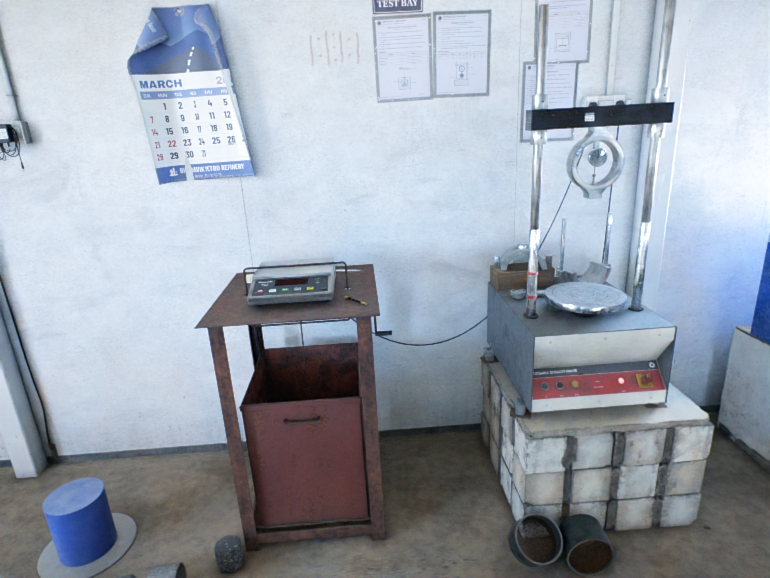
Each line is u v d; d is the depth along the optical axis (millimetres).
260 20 1971
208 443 2552
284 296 1699
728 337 2524
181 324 2346
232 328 2365
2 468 2516
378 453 1834
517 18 2018
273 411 1790
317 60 2027
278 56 2014
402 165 2174
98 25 1946
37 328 2314
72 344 2347
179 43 1978
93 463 2516
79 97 2022
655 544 1874
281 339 2396
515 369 1943
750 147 2231
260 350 2264
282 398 2299
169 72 2010
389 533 1990
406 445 2521
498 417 2168
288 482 1888
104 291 2276
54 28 1942
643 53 2085
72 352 2360
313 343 2412
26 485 2383
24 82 1994
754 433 2274
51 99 2019
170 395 2457
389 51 2029
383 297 2358
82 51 1971
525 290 2058
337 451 1857
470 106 2113
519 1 2000
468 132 2146
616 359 1825
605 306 1724
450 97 2098
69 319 2309
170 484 2335
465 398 2551
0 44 1949
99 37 1959
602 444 1807
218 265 2268
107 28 1951
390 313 2385
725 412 2454
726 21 2064
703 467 1866
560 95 2118
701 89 2143
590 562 1752
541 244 2258
